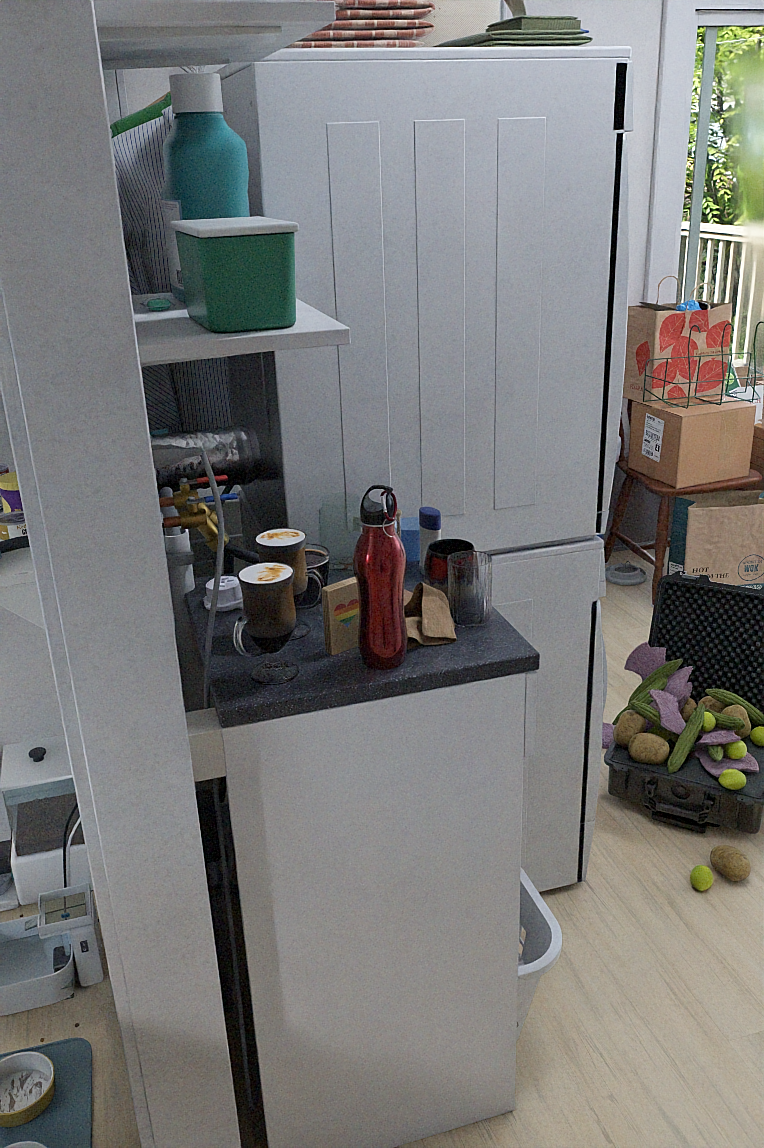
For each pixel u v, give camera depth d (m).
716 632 2.646
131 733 1.193
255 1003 1.471
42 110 0.929
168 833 1.260
